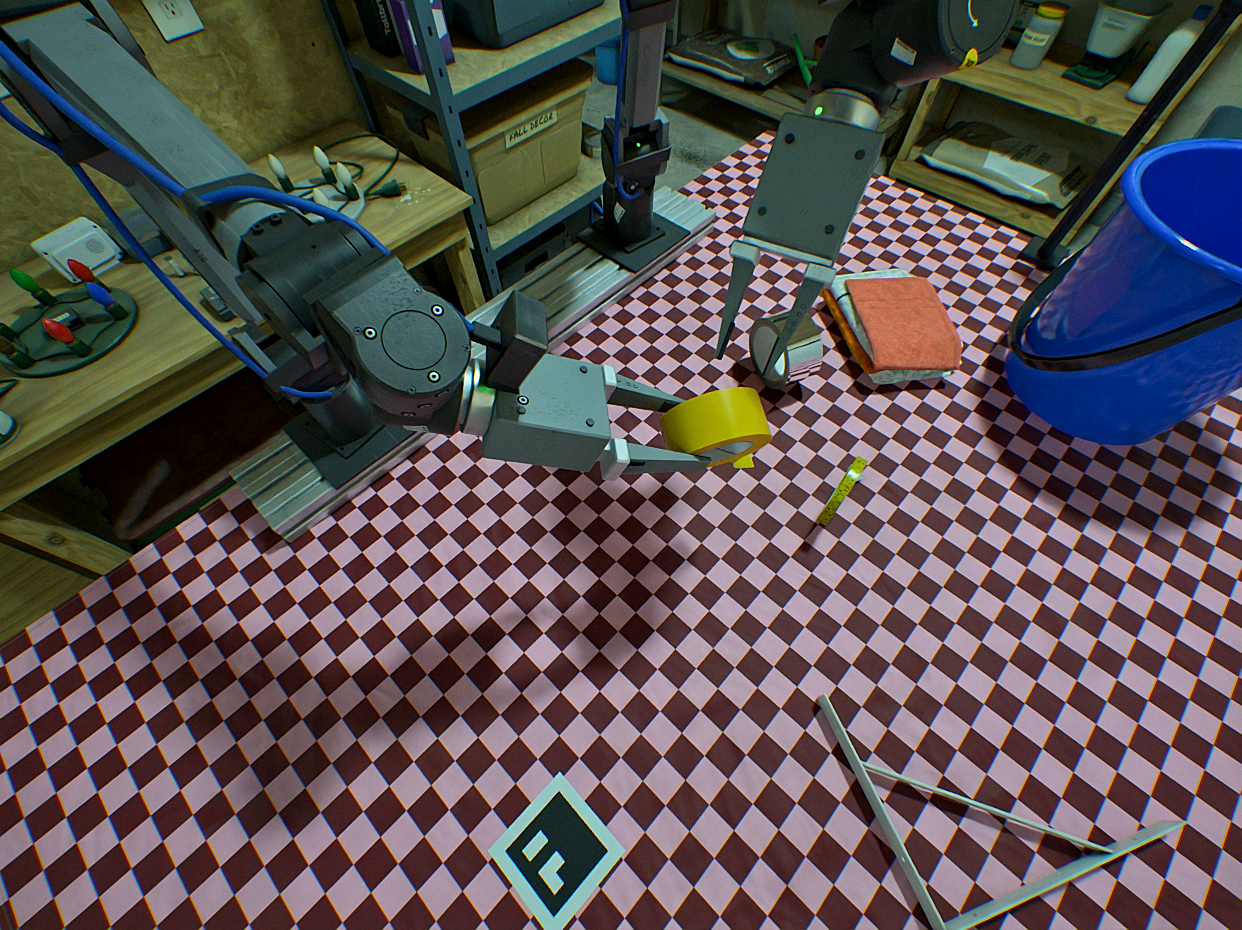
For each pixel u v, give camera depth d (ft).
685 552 2.120
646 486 2.281
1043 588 2.007
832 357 2.630
